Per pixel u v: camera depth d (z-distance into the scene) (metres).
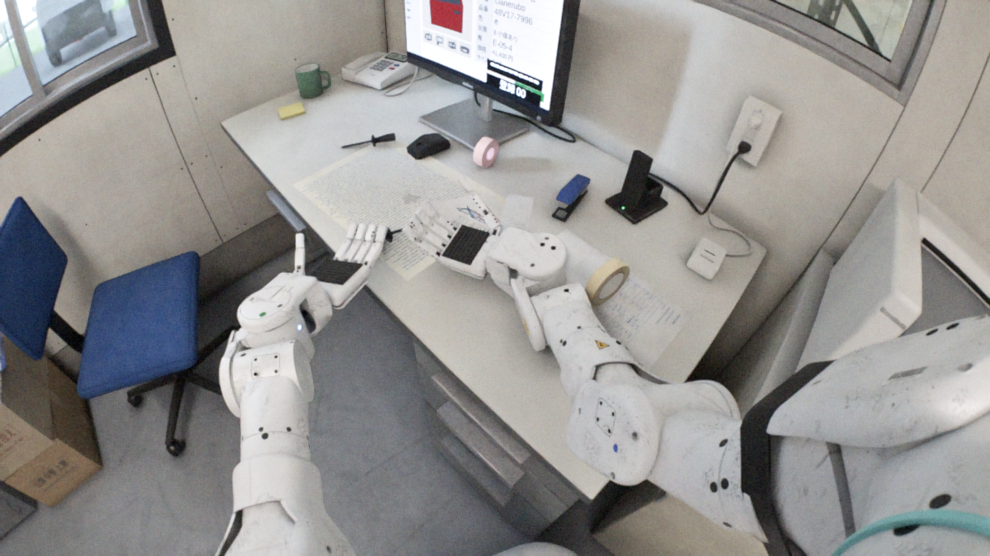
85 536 0.854
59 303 1.034
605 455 0.356
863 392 0.137
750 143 0.741
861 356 0.184
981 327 0.103
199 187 1.292
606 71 0.943
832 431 0.143
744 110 0.715
